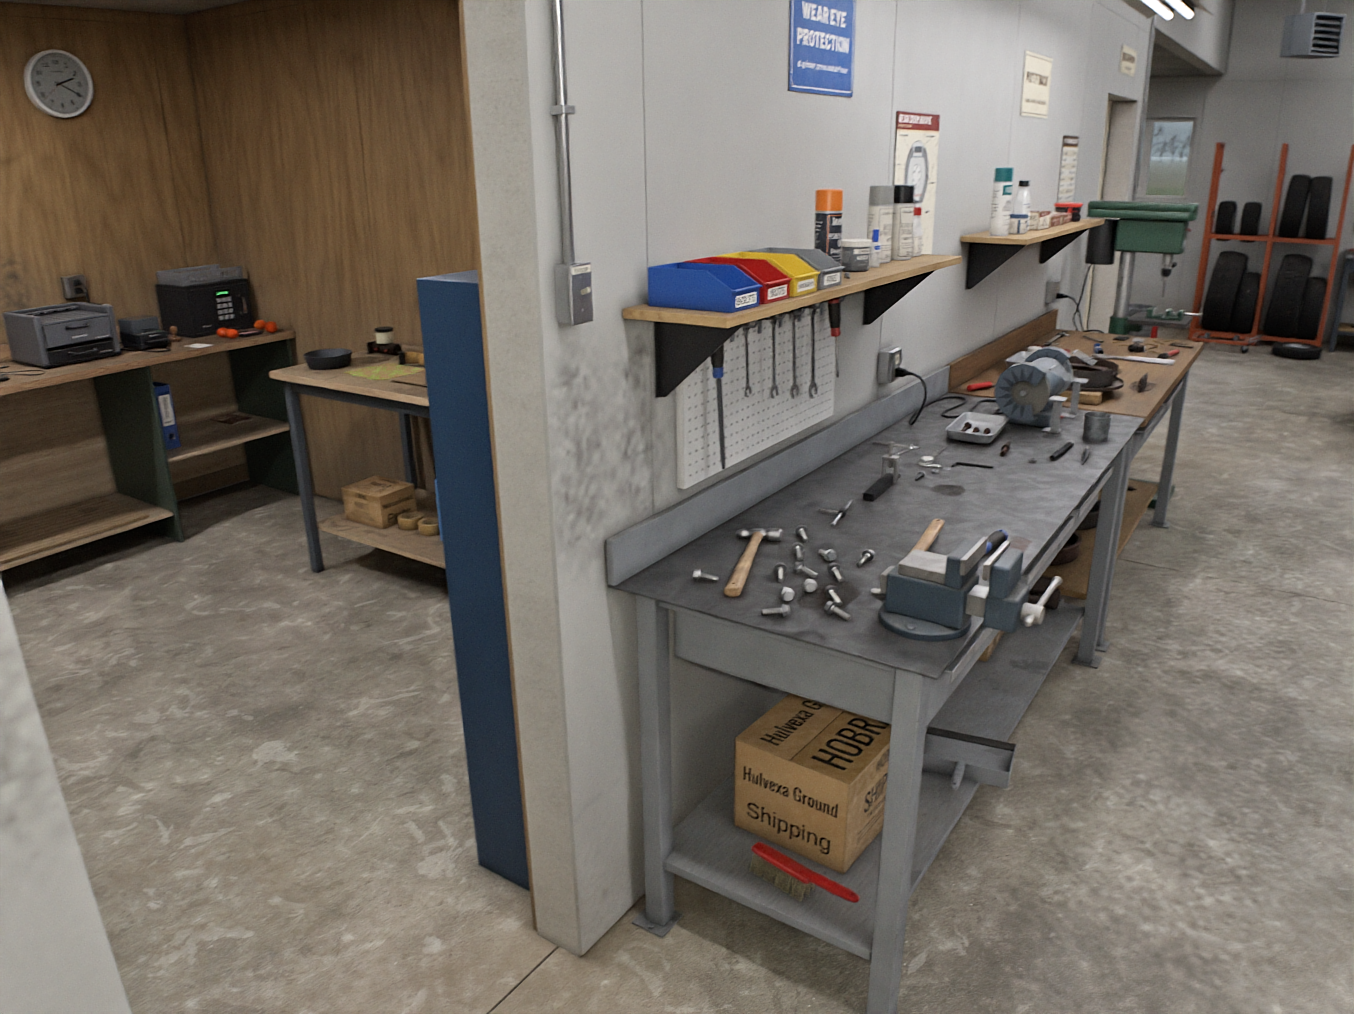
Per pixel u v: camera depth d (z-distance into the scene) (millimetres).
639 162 1835
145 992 2095
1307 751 2884
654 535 2067
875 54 2594
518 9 1526
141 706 3248
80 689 3355
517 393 1778
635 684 2166
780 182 2292
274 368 5098
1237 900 2309
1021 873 2432
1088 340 4472
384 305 4513
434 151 4049
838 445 2786
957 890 2382
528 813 2143
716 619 1916
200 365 5179
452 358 1994
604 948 2227
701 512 2212
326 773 2886
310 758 2959
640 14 1755
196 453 4679
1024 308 4310
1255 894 2325
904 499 2444
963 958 2174
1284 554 4322
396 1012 2055
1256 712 3100
